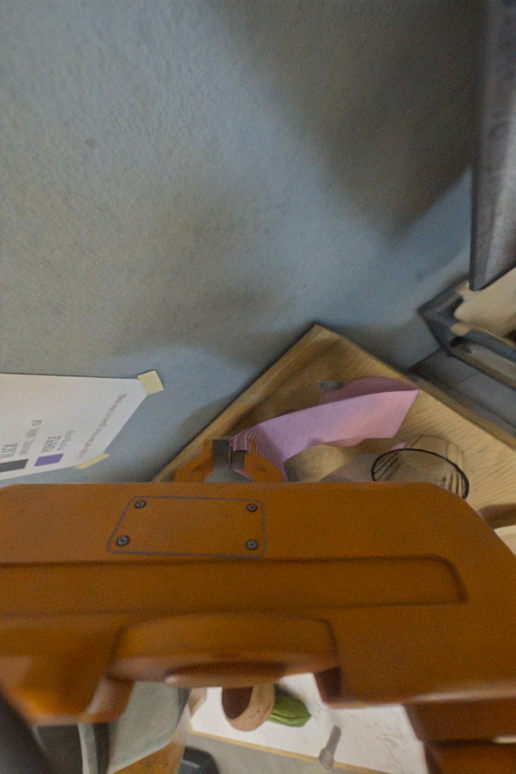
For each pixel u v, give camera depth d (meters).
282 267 0.224
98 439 0.324
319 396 0.364
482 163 0.064
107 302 0.175
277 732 0.443
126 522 0.096
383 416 0.283
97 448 0.343
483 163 0.064
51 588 0.077
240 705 0.428
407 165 0.195
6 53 0.084
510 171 0.070
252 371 0.369
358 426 0.282
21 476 0.316
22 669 0.053
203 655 0.057
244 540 0.091
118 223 0.139
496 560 0.087
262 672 0.064
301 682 0.407
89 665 0.059
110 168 0.119
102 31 0.089
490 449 0.257
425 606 0.074
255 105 0.124
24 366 0.187
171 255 0.168
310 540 0.092
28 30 0.083
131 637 0.062
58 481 0.377
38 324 0.166
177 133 0.120
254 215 0.172
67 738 0.377
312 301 0.290
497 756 0.057
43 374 0.201
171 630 0.060
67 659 0.057
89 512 0.099
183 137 0.122
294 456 0.394
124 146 0.115
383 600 0.077
